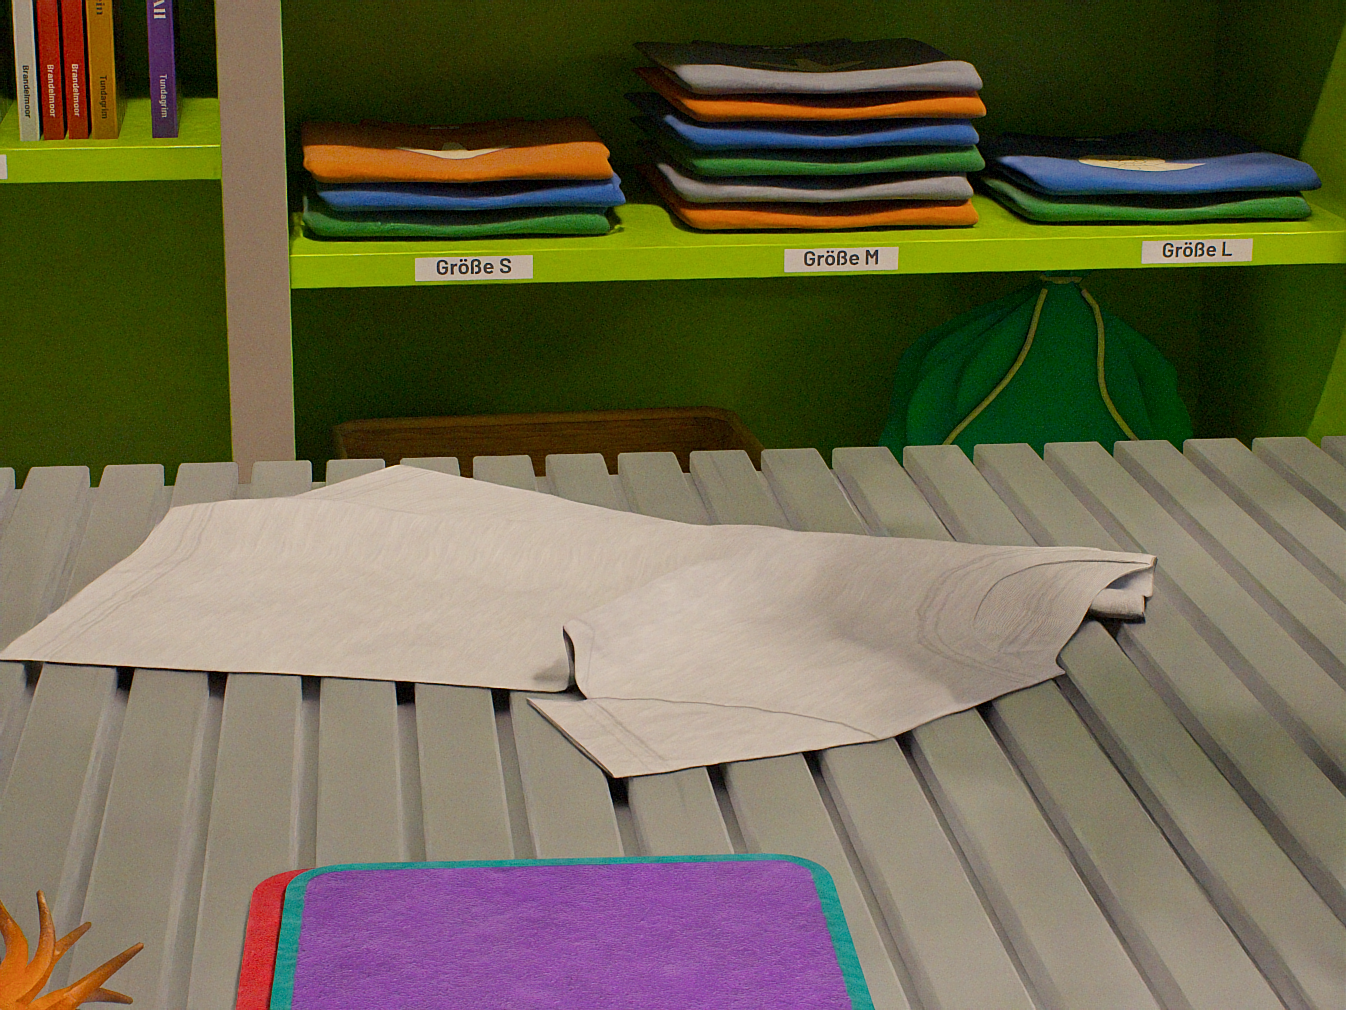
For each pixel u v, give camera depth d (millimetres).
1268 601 1345
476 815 1079
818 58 2337
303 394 2545
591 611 1215
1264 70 2447
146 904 1000
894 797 1097
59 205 2474
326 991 923
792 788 1106
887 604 1309
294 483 1528
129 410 2528
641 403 2587
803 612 1308
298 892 999
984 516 1469
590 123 2389
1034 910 996
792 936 964
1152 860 1039
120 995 882
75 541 1467
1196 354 2643
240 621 1295
